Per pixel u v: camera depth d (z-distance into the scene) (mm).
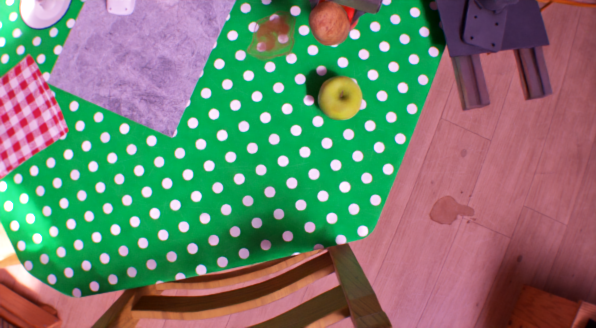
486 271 1563
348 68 854
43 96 852
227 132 848
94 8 866
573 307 1202
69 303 1570
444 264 1567
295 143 846
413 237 1574
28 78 855
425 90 850
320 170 842
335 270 803
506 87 1605
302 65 855
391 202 1583
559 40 1616
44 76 860
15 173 848
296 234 835
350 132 846
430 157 1592
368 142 844
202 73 856
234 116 850
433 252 1570
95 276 833
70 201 843
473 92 808
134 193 843
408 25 858
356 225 835
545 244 1566
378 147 844
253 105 851
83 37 862
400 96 849
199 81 855
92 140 850
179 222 838
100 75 856
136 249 836
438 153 1592
